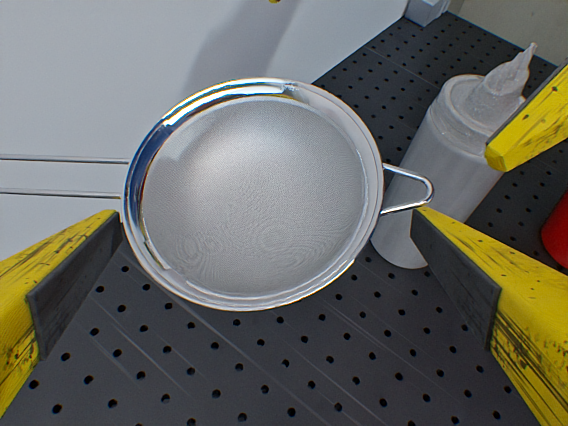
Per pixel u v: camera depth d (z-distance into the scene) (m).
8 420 0.302
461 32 0.699
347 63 0.604
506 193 0.503
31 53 0.242
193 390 0.331
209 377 0.338
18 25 0.228
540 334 0.079
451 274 0.115
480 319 0.099
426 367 0.368
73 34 0.256
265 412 0.329
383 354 0.369
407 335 0.383
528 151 0.103
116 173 0.358
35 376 0.320
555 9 1.535
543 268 0.099
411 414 0.344
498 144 0.101
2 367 0.080
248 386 0.338
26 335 0.088
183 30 0.326
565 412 0.072
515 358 0.087
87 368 0.328
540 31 1.600
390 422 0.338
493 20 1.667
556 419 0.075
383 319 0.388
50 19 0.240
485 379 0.370
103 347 0.339
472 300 0.103
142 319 0.356
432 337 0.385
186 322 0.360
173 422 0.316
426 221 0.133
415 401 0.351
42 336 0.093
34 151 0.281
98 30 0.268
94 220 0.131
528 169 0.533
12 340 0.084
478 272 0.100
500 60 0.668
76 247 0.113
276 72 0.476
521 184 0.515
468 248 0.111
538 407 0.080
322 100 0.150
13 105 0.251
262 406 0.331
